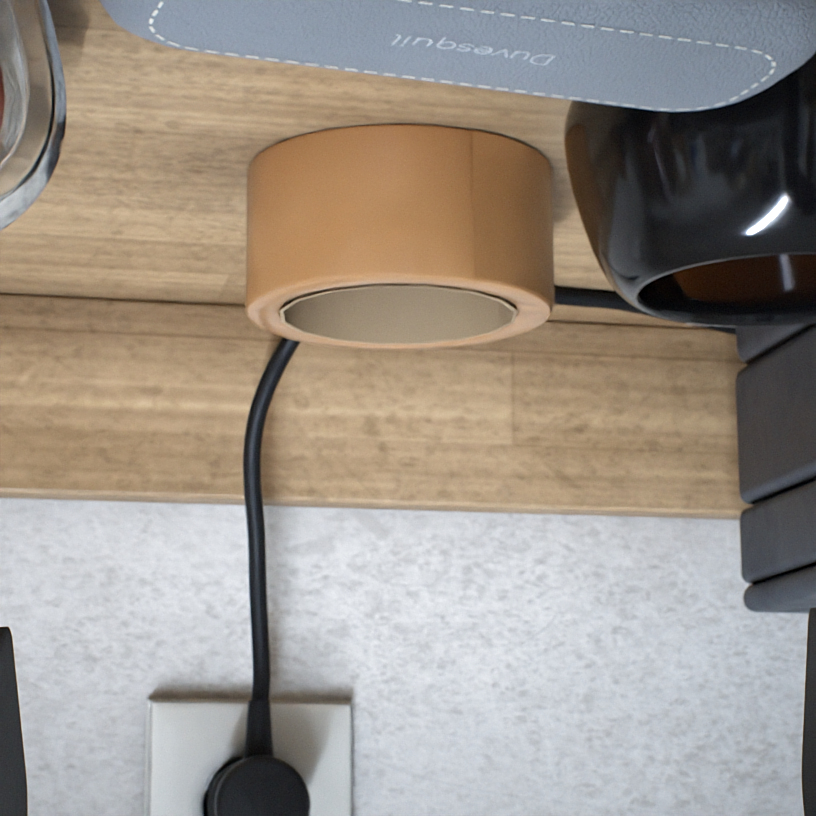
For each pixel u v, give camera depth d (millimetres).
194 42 446
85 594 827
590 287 819
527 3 429
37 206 711
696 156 535
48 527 829
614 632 871
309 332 689
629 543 880
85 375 824
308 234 629
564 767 855
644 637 873
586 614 870
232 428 832
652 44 447
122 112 618
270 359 798
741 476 813
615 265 568
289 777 786
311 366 844
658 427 871
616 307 823
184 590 836
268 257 640
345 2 424
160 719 813
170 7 427
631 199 550
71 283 811
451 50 450
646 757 863
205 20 433
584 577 873
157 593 834
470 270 624
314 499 834
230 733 818
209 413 832
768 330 792
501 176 635
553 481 857
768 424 788
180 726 814
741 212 532
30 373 819
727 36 446
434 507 851
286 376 841
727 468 874
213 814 803
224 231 741
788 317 612
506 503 851
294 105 612
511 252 633
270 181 644
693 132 534
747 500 811
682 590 881
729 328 857
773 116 527
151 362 831
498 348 863
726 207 533
